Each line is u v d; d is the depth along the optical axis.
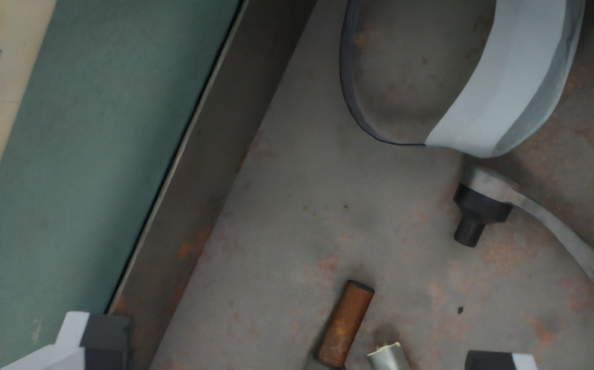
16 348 0.722
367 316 0.755
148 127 0.711
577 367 0.699
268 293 0.784
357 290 0.730
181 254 0.774
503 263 0.710
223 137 0.732
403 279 0.740
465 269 0.721
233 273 0.794
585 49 0.672
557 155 0.687
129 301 0.746
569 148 0.684
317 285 0.767
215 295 0.802
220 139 0.730
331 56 0.741
